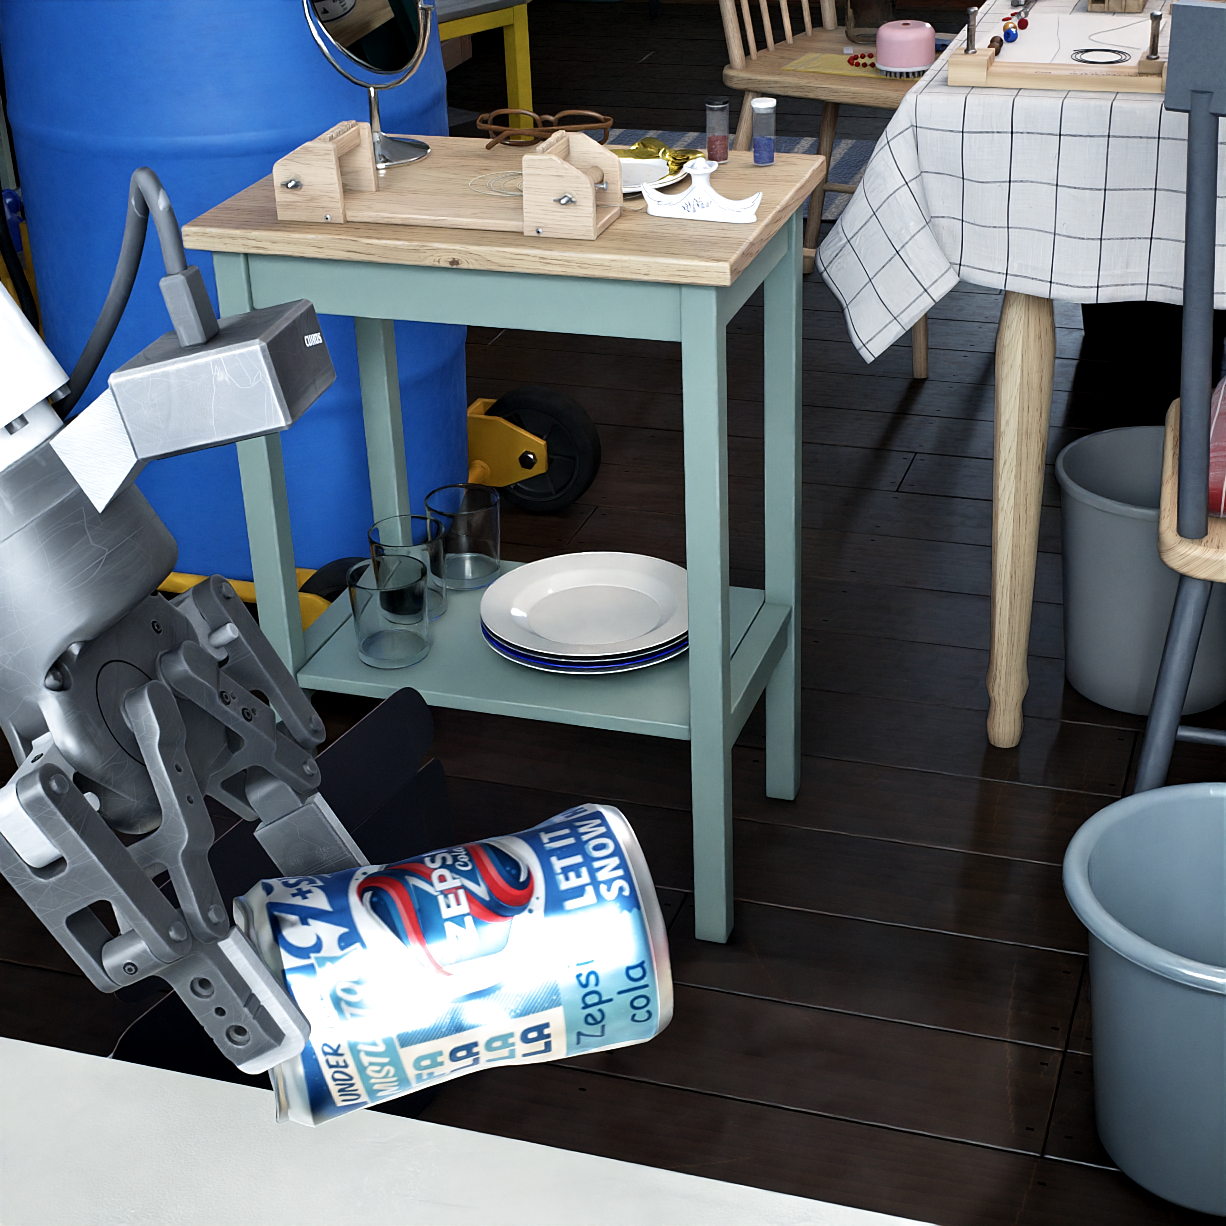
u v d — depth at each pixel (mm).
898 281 2047
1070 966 2035
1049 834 2239
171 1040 1557
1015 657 2341
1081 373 3422
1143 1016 1661
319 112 2374
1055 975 2024
